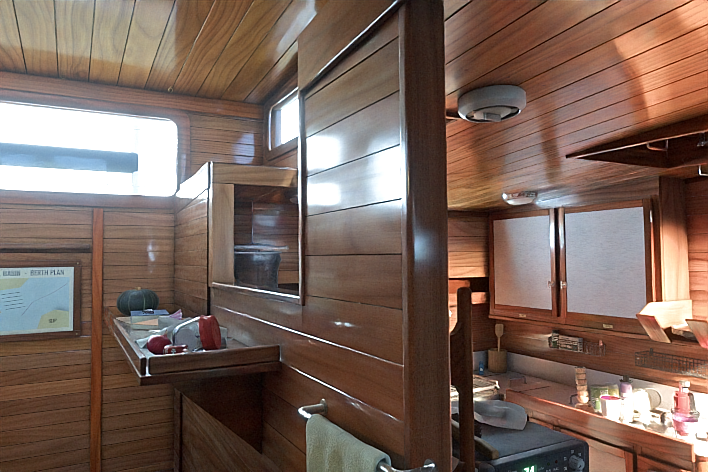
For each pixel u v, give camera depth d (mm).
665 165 2201
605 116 1493
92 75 2373
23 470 2280
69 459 2364
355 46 974
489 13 896
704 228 2437
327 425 929
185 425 2373
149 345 1370
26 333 2301
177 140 2630
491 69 1131
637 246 2485
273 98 2669
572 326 2806
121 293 2353
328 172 1084
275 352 1302
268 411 1392
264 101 2786
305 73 1154
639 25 966
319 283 1116
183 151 2642
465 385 901
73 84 2409
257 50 2198
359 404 957
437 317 832
